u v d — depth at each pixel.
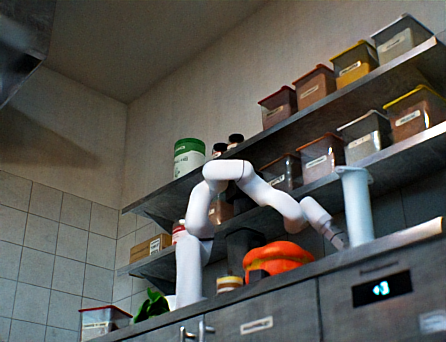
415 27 2.512
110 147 4.234
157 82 4.255
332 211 2.709
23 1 2.922
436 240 1.550
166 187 3.213
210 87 3.774
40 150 3.845
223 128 3.543
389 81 2.486
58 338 3.485
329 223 2.364
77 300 3.650
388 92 2.550
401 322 1.548
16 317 3.364
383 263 1.641
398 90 2.539
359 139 2.433
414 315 1.528
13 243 3.505
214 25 3.775
